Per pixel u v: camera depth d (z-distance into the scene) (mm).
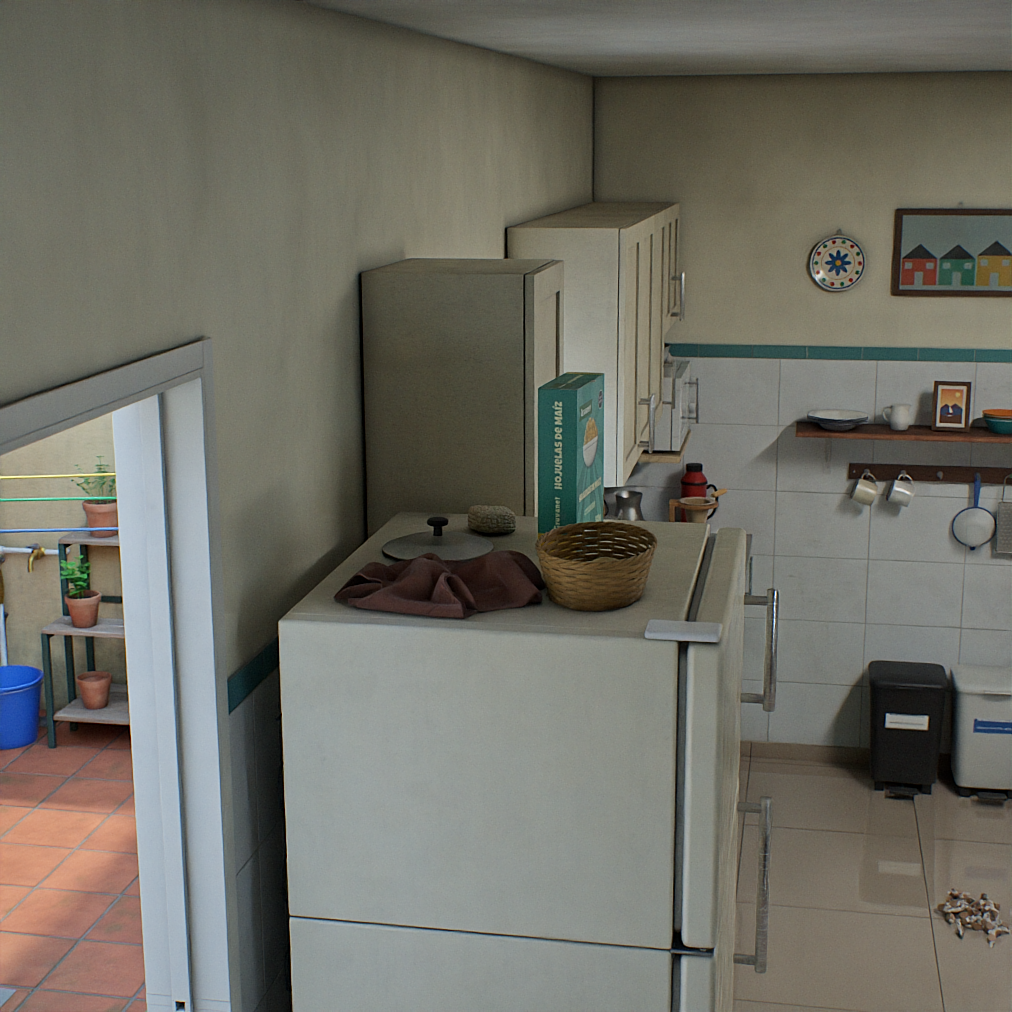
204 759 2300
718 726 2216
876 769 6005
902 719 5930
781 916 5074
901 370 5948
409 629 2273
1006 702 5844
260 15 2391
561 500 2618
